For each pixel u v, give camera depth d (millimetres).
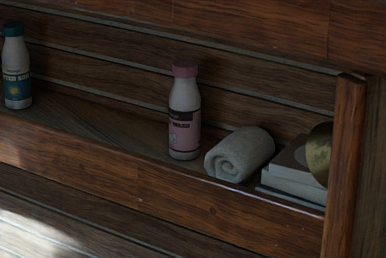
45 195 1572
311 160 878
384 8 624
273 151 1171
